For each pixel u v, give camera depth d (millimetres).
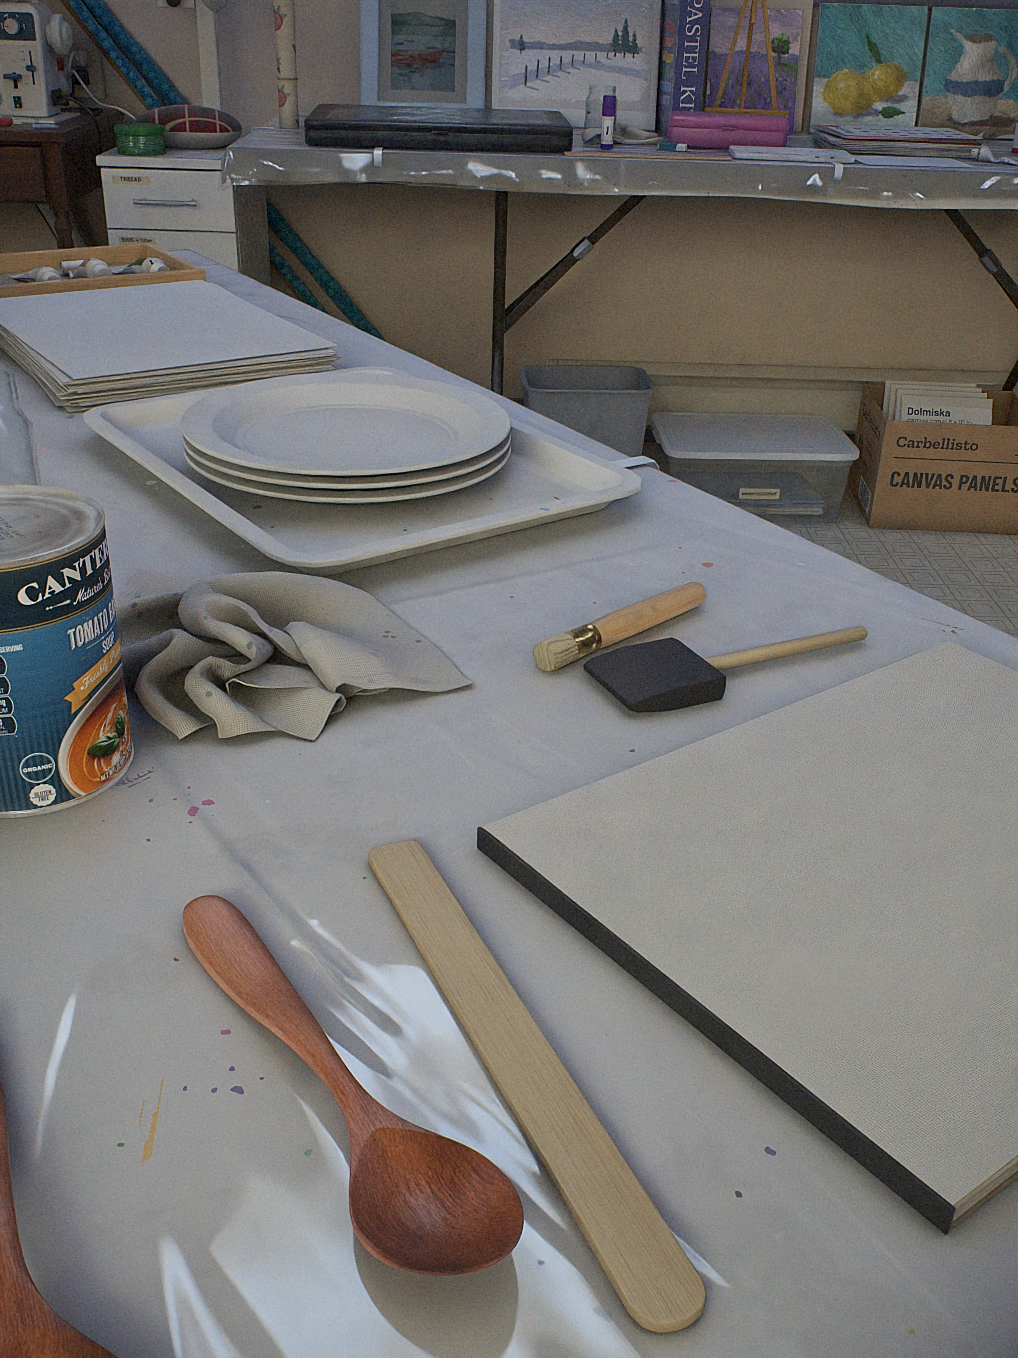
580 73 2868
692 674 648
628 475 881
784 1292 358
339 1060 411
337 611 712
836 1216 381
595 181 2437
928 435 2771
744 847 523
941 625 737
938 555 2747
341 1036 438
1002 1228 379
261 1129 402
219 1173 388
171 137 2682
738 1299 356
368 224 3113
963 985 455
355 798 564
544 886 500
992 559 2737
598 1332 346
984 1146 392
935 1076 416
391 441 914
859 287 3198
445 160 2422
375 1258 363
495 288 2717
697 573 791
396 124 2436
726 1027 433
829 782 568
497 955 477
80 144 2651
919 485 2823
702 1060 434
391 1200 375
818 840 529
